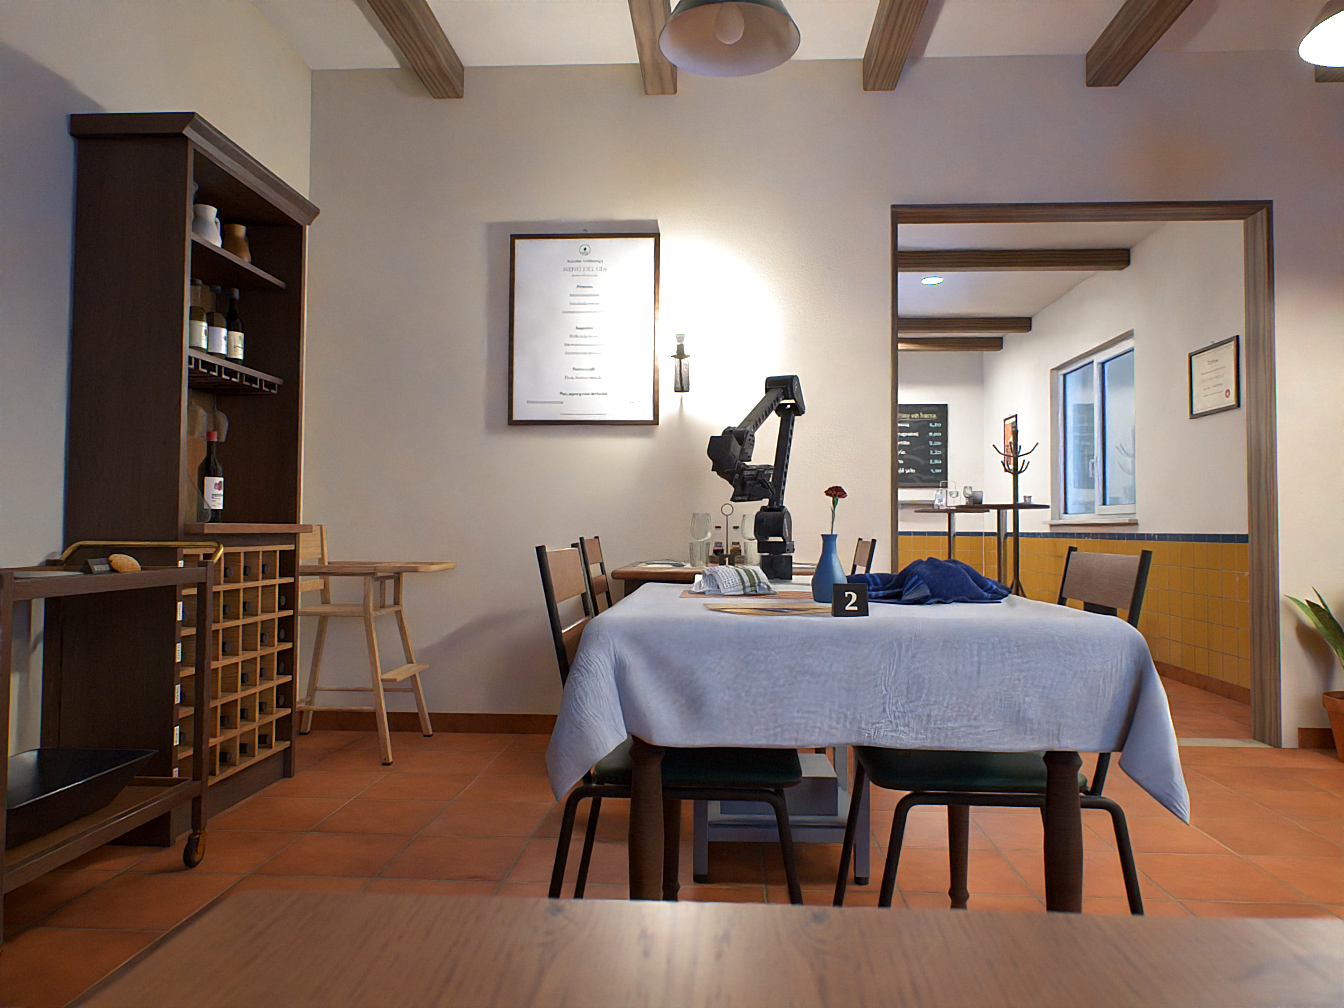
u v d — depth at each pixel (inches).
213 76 131.67
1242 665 188.85
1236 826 109.51
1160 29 137.04
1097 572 69.10
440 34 147.49
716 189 158.02
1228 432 194.76
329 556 159.30
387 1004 10.72
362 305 160.59
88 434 102.28
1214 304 200.61
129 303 102.57
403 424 159.45
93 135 102.66
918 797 60.60
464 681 157.29
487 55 157.33
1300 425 151.50
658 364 156.83
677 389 156.91
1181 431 214.95
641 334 157.50
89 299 102.83
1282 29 147.58
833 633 53.81
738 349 156.84
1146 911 84.81
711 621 54.55
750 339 156.79
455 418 159.00
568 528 157.28
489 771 132.02
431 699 157.48
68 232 102.92
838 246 156.57
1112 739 53.36
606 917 13.16
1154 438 228.55
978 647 53.41
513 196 159.86
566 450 157.78
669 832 81.81
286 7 143.17
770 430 156.06
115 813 86.62
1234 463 192.40
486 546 157.92
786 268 156.90
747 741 53.87
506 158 160.17
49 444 100.19
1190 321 211.00
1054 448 302.42
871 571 154.33
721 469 85.76
